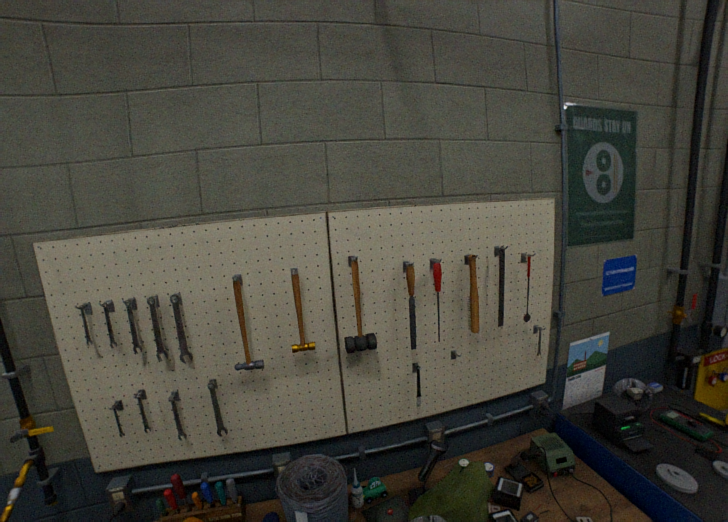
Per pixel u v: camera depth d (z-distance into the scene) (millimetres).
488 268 1225
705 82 1306
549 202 1252
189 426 1047
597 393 1530
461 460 1288
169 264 961
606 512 1000
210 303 1009
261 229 1014
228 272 1009
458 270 1195
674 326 1527
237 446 1099
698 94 1324
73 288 898
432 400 1258
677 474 995
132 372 977
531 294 1295
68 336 912
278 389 1103
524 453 1196
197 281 989
